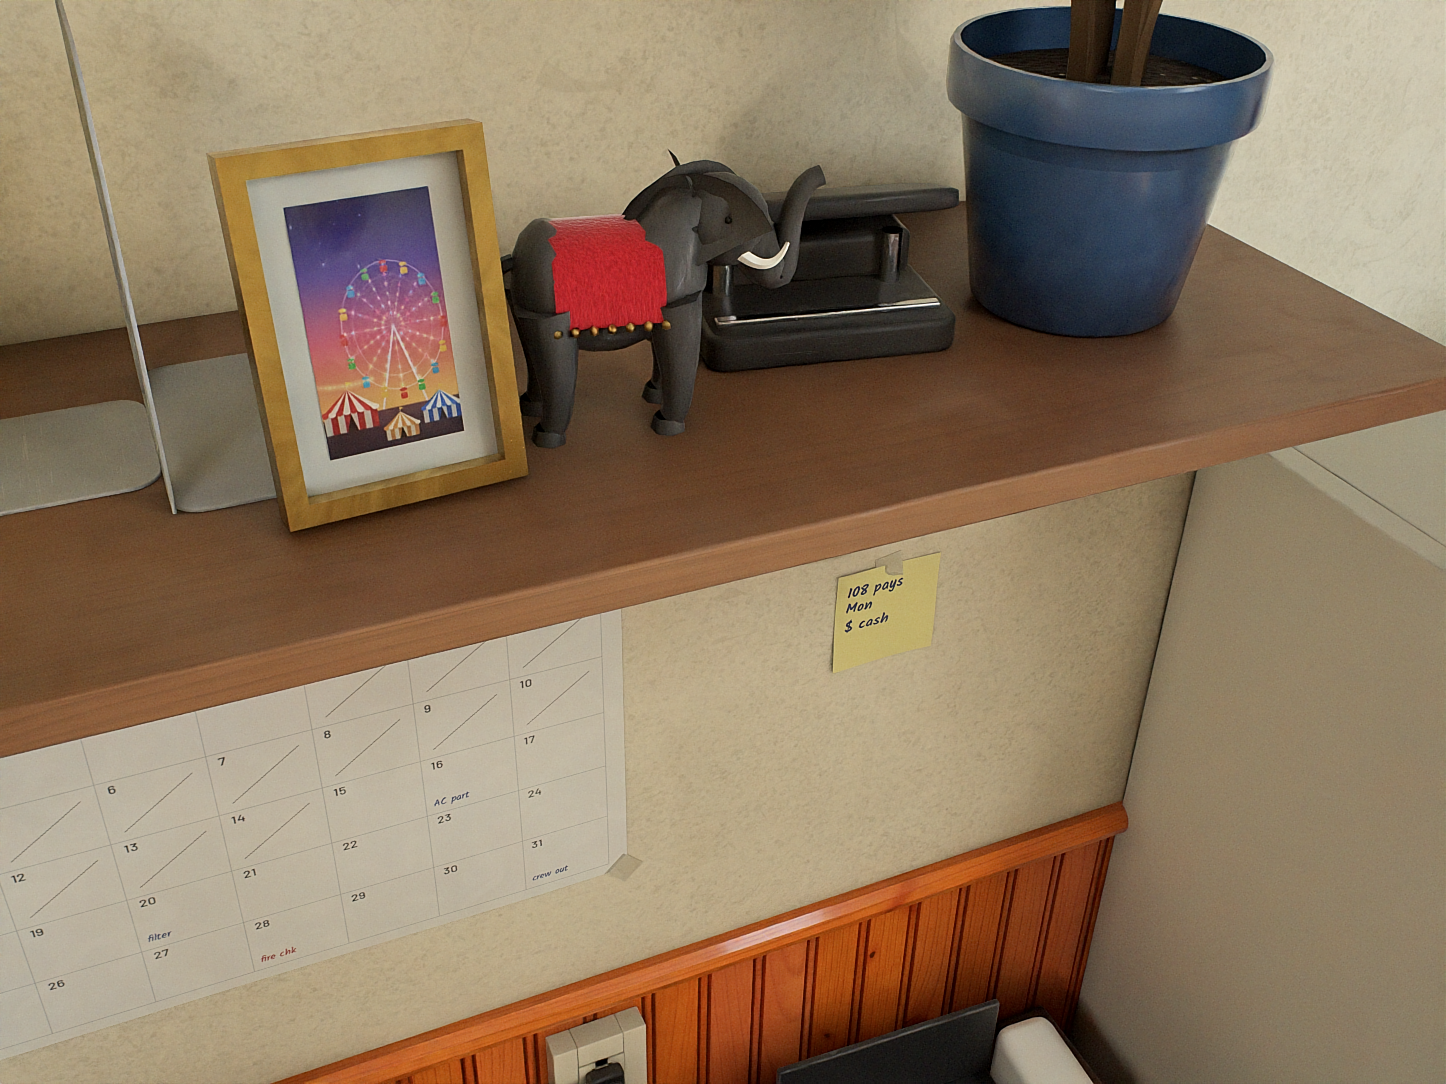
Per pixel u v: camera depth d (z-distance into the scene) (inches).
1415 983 36.70
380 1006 37.96
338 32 25.41
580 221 21.81
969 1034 42.61
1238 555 39.39
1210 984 44.59
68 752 30.35
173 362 25.13
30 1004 33.25
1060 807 45.90
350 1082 38.12
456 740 34.46
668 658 35.95
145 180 25.34
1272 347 26.38
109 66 24.20
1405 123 37.03
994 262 26.54
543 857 37.57
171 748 31.33
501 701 34.43
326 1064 38.22
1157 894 46.16
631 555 20.40
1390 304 40.28
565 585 19.88
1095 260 25.42
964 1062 43.29
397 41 25.89
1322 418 24.65
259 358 19.57
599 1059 41.58
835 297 26.34
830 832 41.88
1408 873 36.13
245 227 18.95
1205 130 23.79
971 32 26.74
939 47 30.43
